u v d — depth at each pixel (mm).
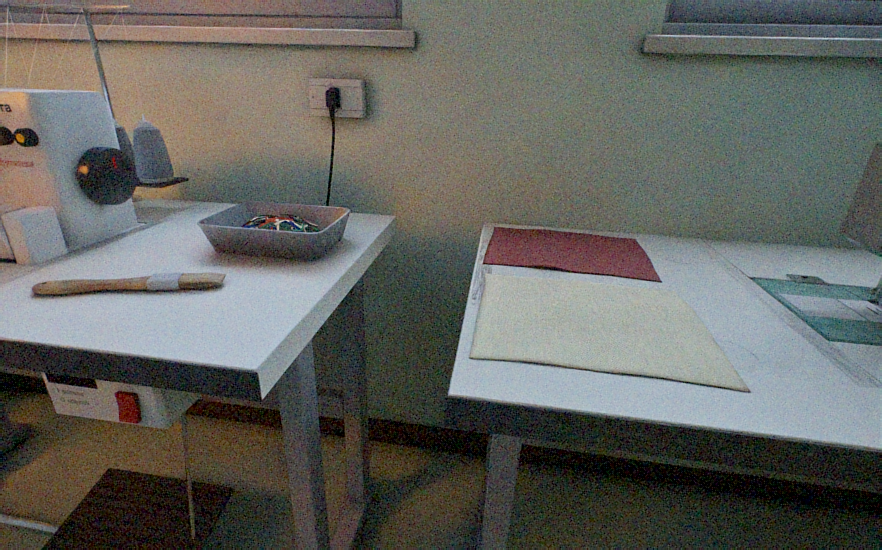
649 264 697
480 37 892
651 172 938
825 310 568
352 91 943
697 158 914
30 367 459
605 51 867
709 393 403
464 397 390
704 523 1117
